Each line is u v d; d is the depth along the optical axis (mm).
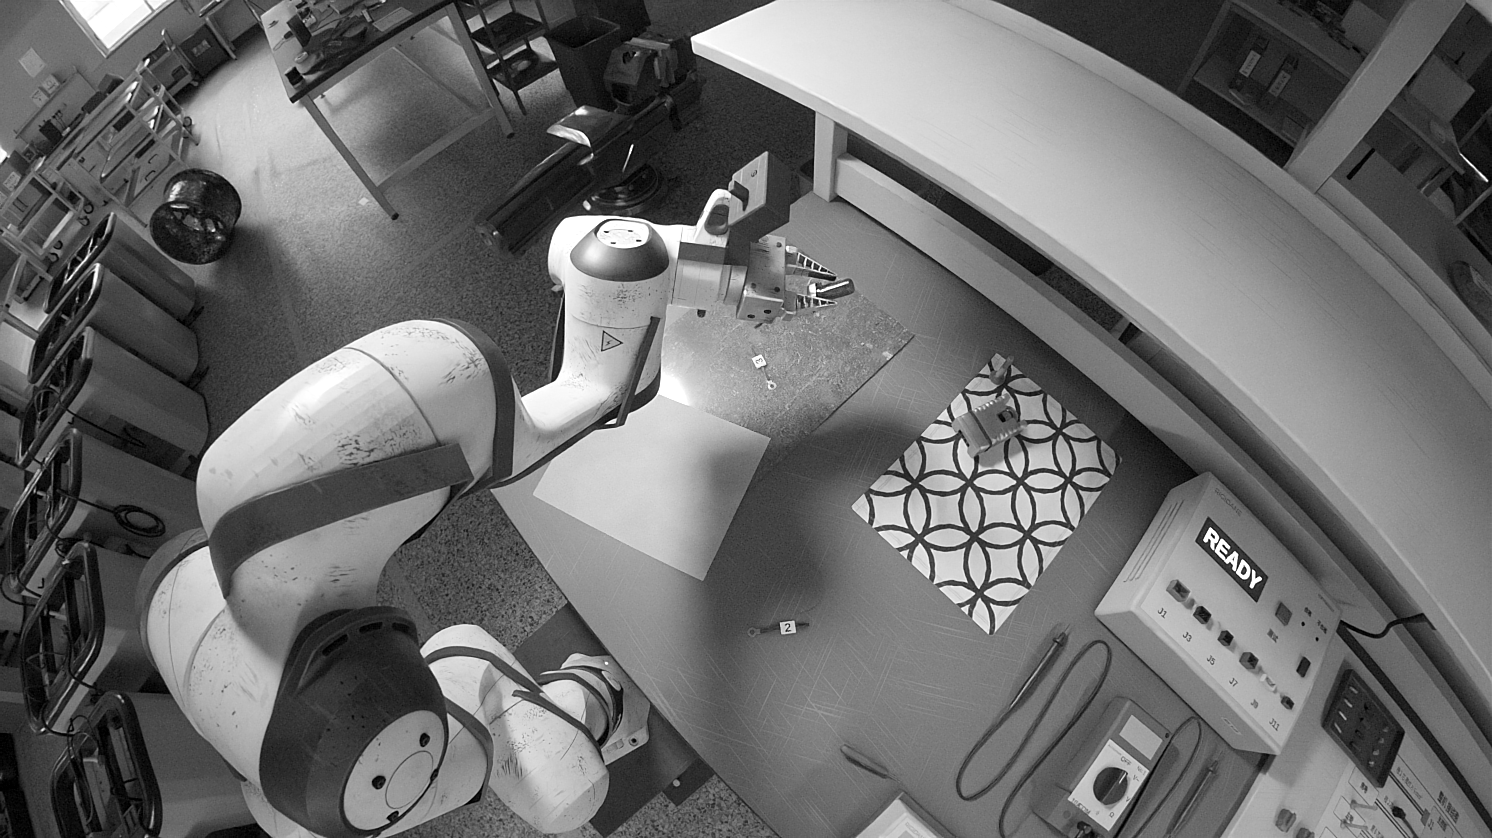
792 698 594
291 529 169
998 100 414
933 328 802
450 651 445
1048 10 2791
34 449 964
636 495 709
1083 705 560
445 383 250
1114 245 338
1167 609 511
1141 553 595
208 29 3648
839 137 801
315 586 187
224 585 164
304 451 185
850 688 595
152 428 1408
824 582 653
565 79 2194
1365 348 292
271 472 173
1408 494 239
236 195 2211
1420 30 192
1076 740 542
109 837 521
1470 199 1294
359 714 167
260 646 164
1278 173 352
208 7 3295
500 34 2068
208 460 165
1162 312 312
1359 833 386
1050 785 521
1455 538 218
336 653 175
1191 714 533
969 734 560
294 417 189
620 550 682
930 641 613
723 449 732
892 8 497
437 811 288
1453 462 243
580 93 2193
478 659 450
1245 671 466
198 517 1397
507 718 432
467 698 373
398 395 227
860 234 889
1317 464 260
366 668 181
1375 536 238
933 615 626
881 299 829
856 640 620
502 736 419
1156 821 479
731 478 714
